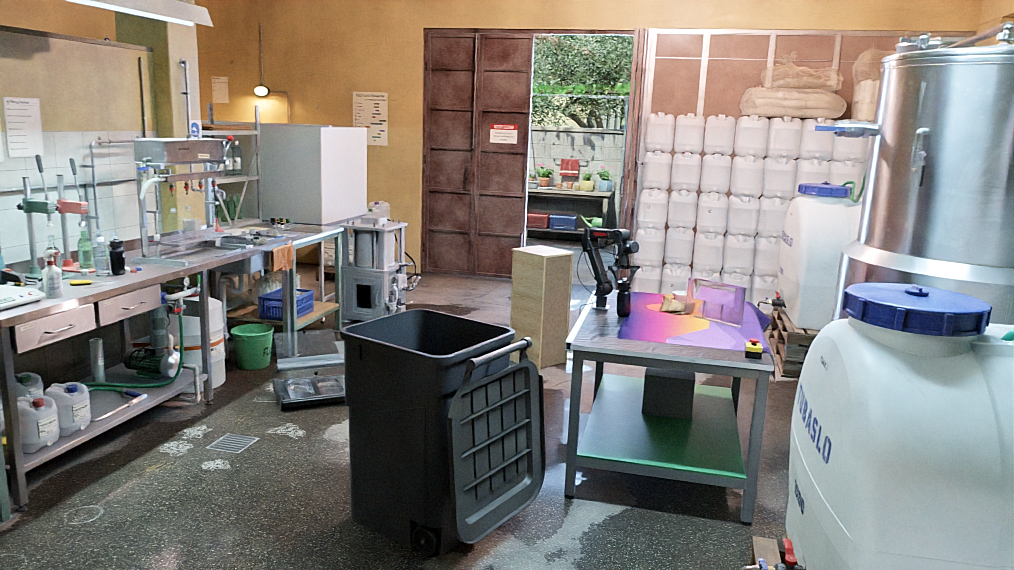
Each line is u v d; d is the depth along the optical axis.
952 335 1.974
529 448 3.256
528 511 3.417
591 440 3.646
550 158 11.195
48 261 3.364
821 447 2.153
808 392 2.385
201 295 4.344
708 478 3.362
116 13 4.814
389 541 3.131
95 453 3.814
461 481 2.842
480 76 7.952
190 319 4.560
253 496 3.452
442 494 2.981
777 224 6.963
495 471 3.034
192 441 3.996
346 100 8.342
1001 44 3.325
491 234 8.285
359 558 3.002
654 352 3.306
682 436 3.737
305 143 6.025
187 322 4.557
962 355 1.999
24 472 3.231
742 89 7.355
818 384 2.273
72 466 3.668
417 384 2.894
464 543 3.138
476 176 8.185
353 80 8.275
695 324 3.802
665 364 3.302
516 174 8.102
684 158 7.311
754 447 3.285
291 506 3.377
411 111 8.184
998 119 2.992
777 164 6.863
